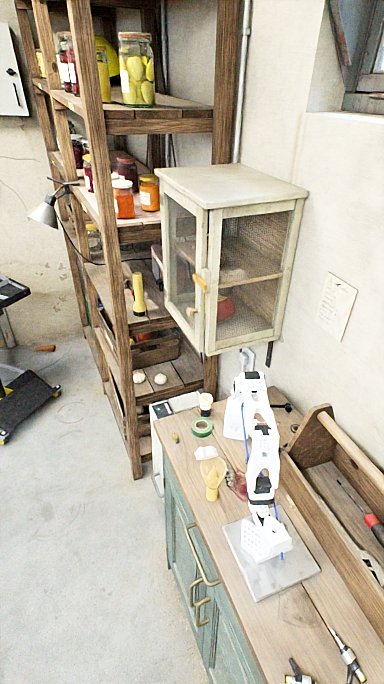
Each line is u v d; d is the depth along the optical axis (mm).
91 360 2739
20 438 2159
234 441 1105
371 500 934
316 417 917
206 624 1149
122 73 1141
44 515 1801
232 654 963
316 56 904
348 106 968
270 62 1047
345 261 931
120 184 1281
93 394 2453
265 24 1039
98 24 2131
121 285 1348
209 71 1331
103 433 2193
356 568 767
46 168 2356
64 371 2634
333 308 992
